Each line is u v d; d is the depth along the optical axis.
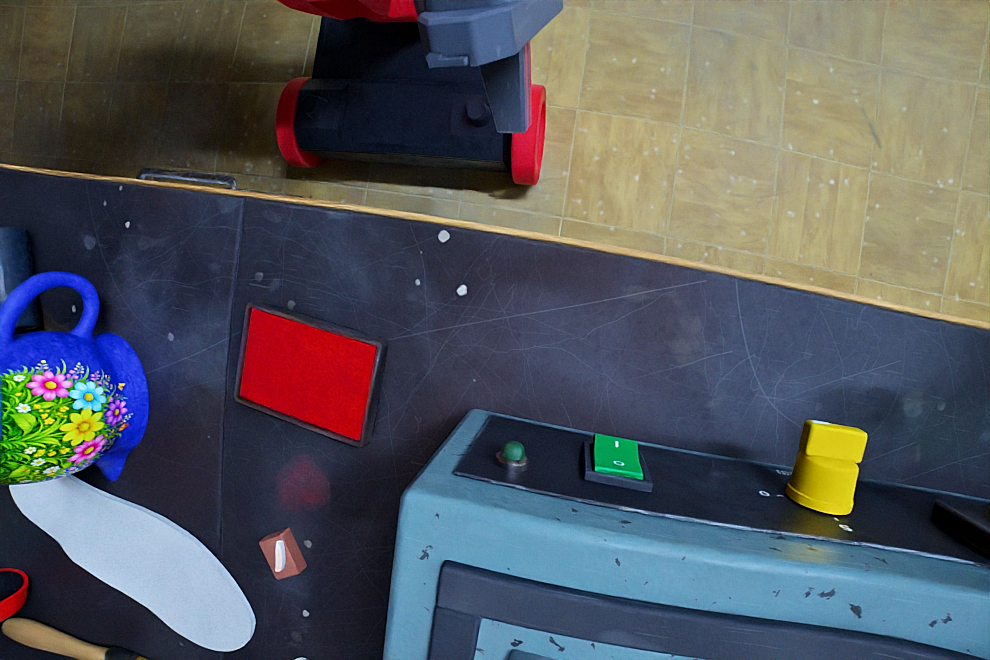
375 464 0.326
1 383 0.251
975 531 0.173
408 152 1.028
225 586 0.347
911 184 1.014
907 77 1.001
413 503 0.175
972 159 0.985
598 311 0.298
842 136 1.039
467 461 0.206
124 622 0.380
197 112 1.312
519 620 0.164
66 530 0.370
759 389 0.284
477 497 0.179
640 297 0.293
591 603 0.160
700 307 0.288
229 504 0.349
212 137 1.306
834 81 1.033
